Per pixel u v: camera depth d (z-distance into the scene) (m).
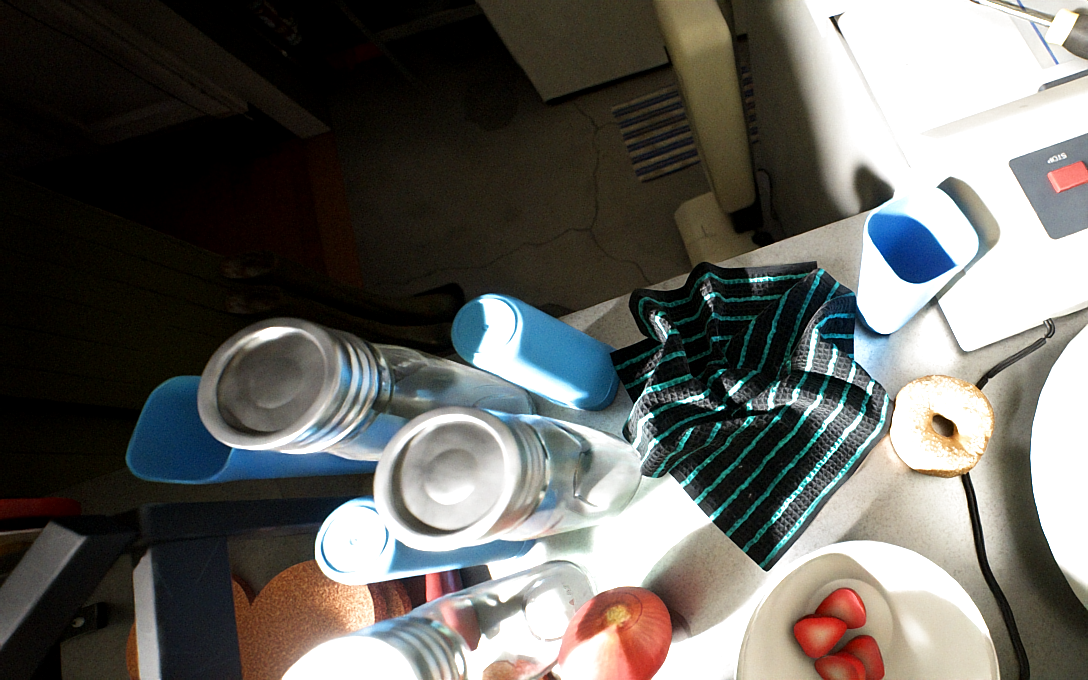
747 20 0.838
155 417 0.200
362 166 1.384
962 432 0.273
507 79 1.450
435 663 0.153
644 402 0.253
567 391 0.255
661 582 0.275
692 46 0.679
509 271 1.307
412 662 0.147
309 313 0.960
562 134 1.405
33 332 0.660
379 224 1.341
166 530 0.177
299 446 0.169
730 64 0.729
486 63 1.464
